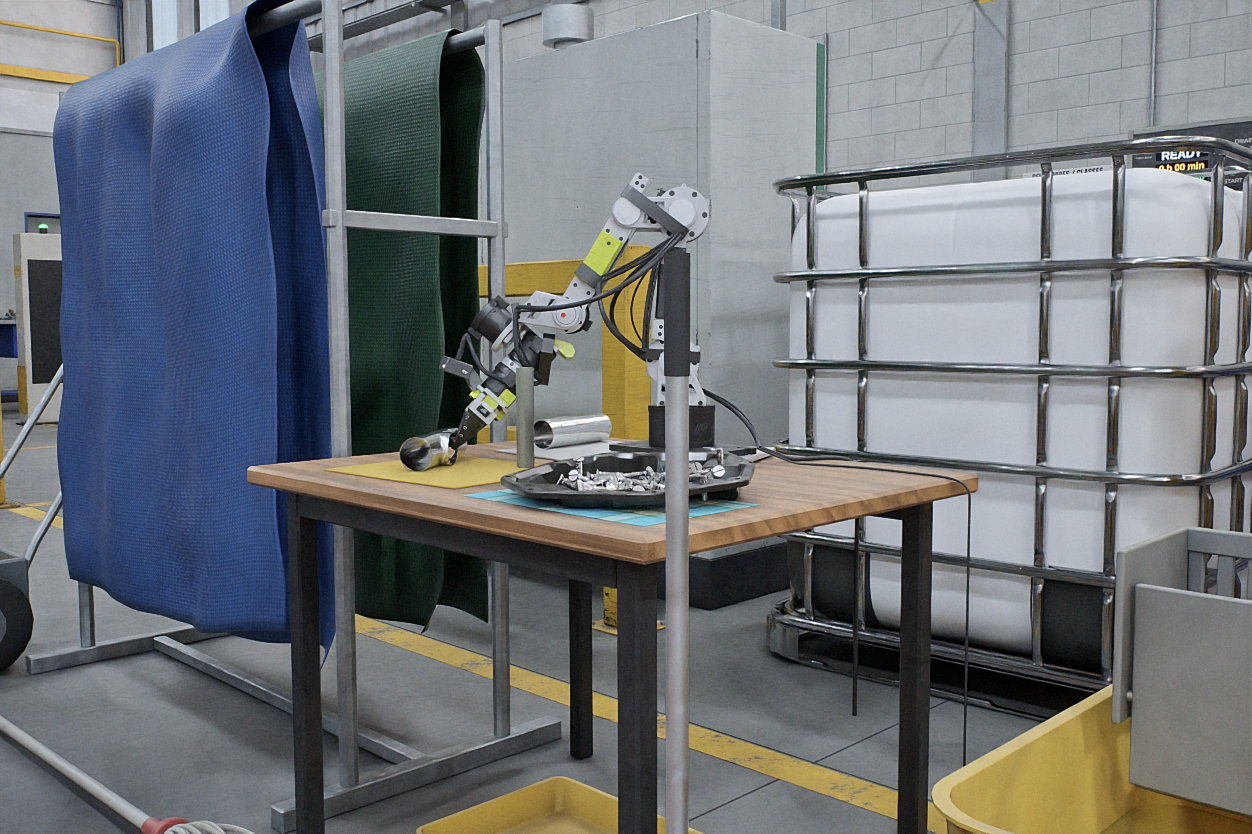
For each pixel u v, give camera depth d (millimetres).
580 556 1288
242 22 1974
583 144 3601
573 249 3661
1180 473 2246
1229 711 1210
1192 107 6757
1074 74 7244
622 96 3468
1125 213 2239
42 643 3011
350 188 2409
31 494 5680
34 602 3459
